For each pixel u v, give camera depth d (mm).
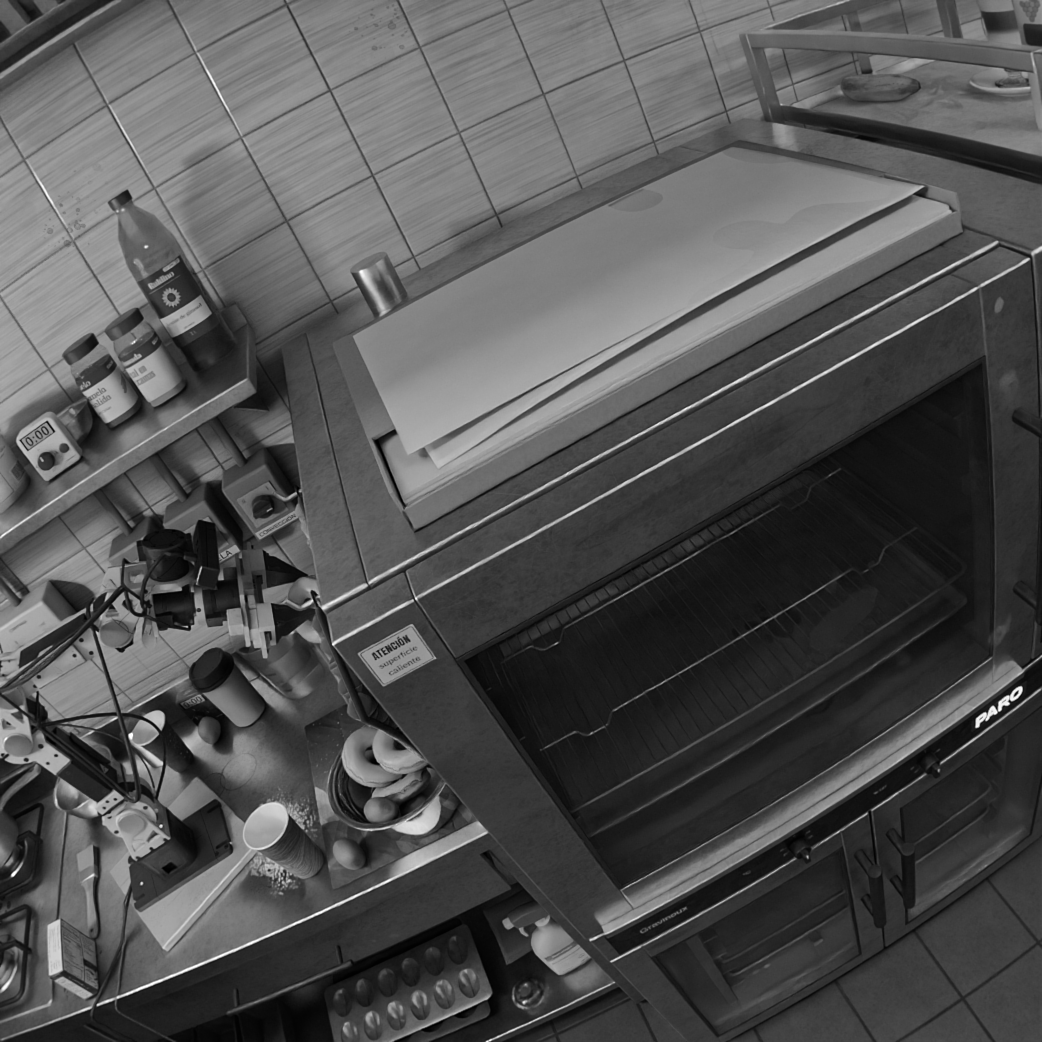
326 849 1171
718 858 976
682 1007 1241
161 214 1120
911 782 1092
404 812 1130
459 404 739
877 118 1090
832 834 1085
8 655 1007
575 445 704
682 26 1211
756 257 746
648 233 889
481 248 1215
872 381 674
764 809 952
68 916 1236
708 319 717
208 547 1039
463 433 716
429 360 844
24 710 982
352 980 1685
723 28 1230
